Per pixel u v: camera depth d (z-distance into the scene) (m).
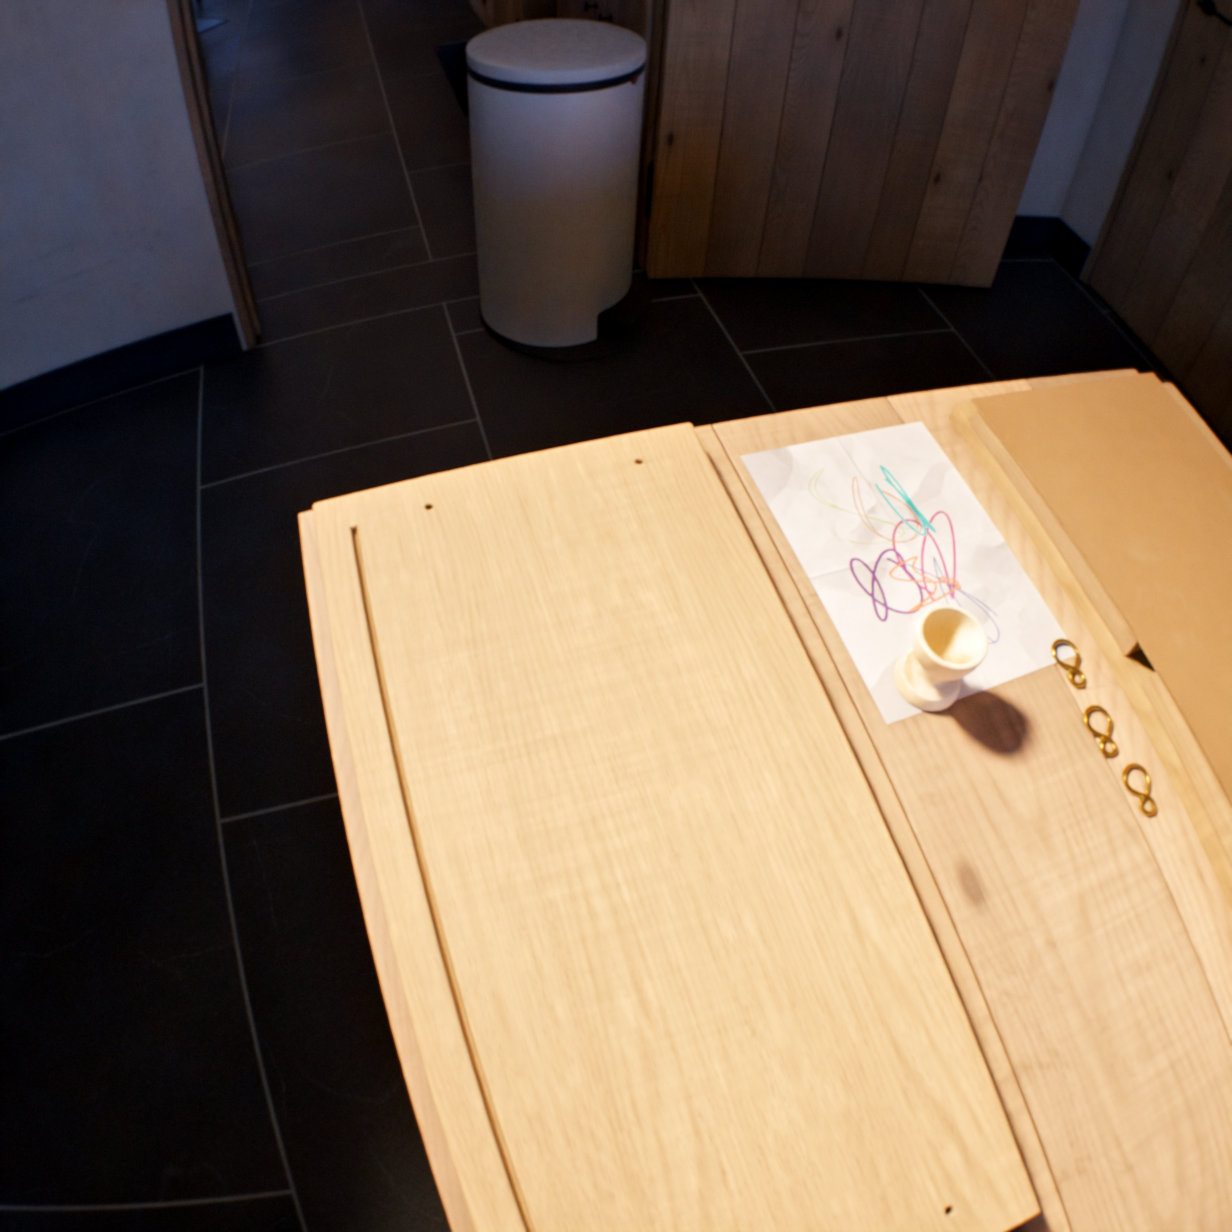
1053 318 2.155
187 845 1.289
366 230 2.210
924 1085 0.413
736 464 0.669
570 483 0.622
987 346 2.048
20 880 1.221
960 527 0.648
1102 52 1.767
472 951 0.448
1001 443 0.651
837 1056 0.423
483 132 1.509
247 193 2.357
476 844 0.480
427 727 0.517
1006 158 1.823
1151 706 0.548
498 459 1.745
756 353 1.958
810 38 1.549
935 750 0.546
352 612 0.557
